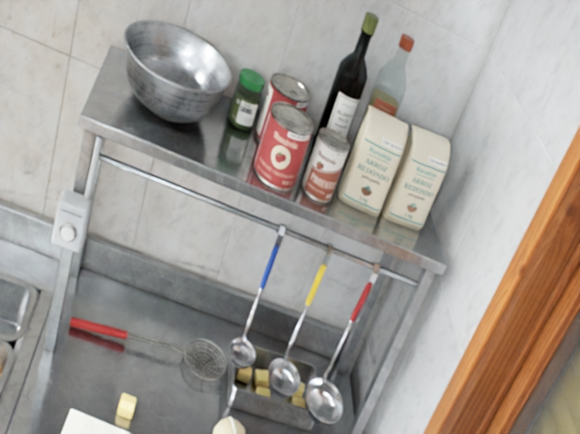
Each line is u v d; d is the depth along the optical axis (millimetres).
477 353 1363
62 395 1564
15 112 1701
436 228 1733
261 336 1980
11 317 1767
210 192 1815
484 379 1356
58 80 1670
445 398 1444
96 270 1877
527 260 1271
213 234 1871
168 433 1612
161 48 1577
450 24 1645
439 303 1619
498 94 1573
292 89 1575
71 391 1581
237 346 1666
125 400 1587
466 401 1379
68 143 1741
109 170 1778
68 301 1768
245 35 1639
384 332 1908
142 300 1882
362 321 1936
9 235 1821
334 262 1923
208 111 1471
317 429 1817
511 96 1511
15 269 1770
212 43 1645
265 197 1463
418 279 1601
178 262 1905
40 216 1819
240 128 1593
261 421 1756
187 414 1674
